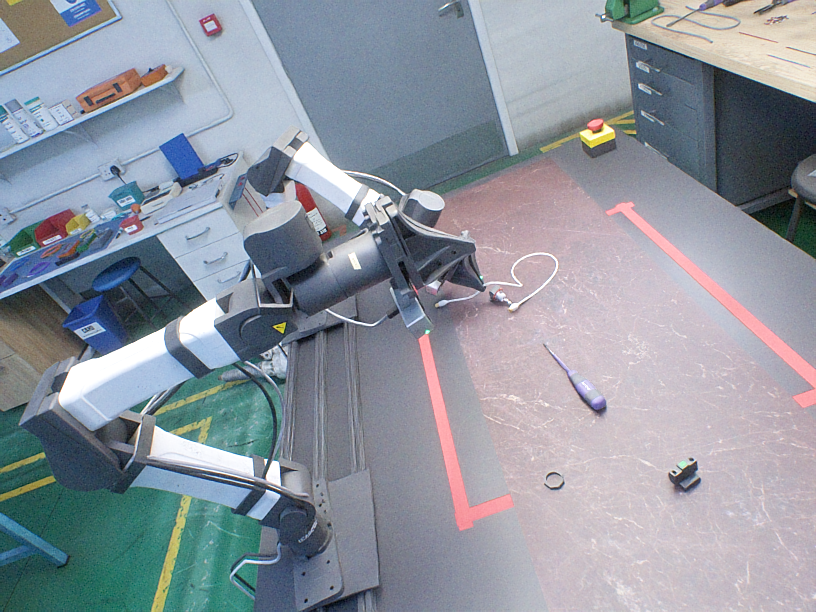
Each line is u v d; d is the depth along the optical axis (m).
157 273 3.883
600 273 1.088
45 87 3.112
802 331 0.826
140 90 2.919
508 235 1.316
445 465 0.877
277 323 0.564
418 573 0.757
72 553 2.308
